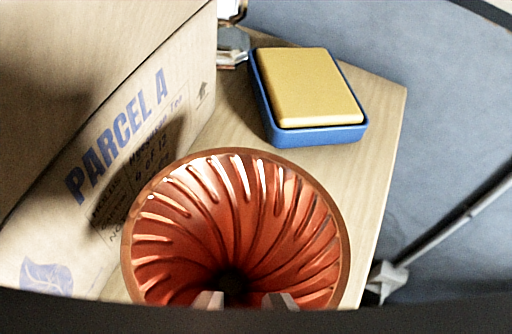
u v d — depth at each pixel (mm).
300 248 184
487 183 439
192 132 283
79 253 169
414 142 455
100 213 179
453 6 296
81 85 109
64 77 92
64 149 133
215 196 196
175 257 180
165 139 233
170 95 215
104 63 116
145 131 199
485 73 329
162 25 154
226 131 311
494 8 274
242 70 368
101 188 172
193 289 184
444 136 422
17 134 84
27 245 124
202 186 190
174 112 231
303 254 180
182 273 183
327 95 302
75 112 120
